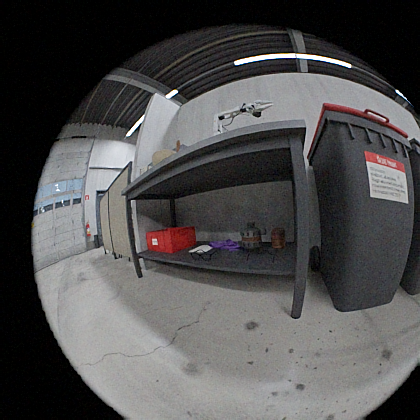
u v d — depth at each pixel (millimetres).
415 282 262
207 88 2408
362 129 252
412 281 290
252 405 158
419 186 190
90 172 1979
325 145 452
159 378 203
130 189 745
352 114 236
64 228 1231
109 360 154
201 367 294
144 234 1133
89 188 2134
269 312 586
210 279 979
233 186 1102
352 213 381
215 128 550
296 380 224
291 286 797
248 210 1215
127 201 828
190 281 947
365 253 381
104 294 585
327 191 600
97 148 1875
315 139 533
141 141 886
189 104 1158
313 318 490
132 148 3543
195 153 507
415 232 295
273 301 671
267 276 974
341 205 446
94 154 1857
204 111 1125
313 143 597
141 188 719
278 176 950
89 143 1370
